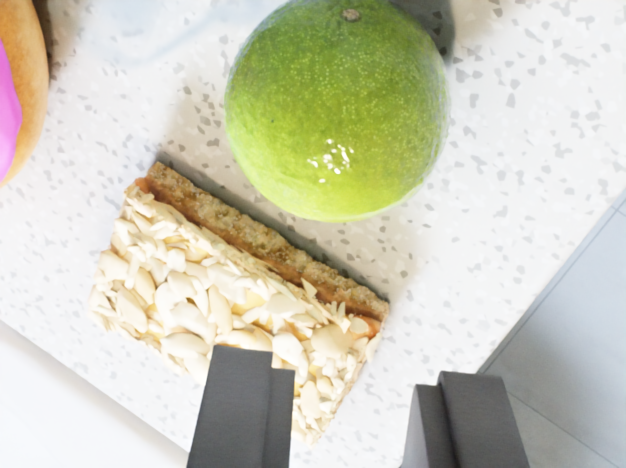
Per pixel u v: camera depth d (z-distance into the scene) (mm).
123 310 411
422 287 378
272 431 108
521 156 338
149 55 374
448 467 105
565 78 320
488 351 382
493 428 110
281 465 102
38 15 385
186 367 419
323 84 297
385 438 420
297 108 299
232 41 359
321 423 406
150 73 378
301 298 379
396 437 417
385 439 420
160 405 461
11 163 384
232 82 314
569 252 350
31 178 425
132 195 385
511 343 1574
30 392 492
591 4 307
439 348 388
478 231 358
